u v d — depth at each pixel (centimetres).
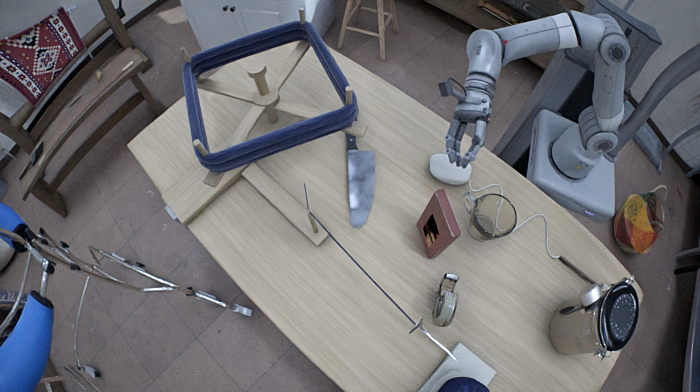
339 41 191.7
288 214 64.4
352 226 63.7
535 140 84.0
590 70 66.1
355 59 192.0
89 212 151.2
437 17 211.8
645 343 110.0
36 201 155.0
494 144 164.6
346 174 69.5
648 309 118.9
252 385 118.0
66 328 121.7
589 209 74.3
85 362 115.0
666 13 114.8
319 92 79.6
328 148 72.4
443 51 195.4
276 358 122.9
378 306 57.9
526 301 57.2
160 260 140.4
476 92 52.0
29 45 114.1
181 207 64.7
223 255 62.3
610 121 54.2
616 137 58.0
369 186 67.3
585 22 39.1
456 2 189.9
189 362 121.1
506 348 53.7
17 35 107.5
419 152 71.6
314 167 70.4
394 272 60.6
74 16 162.2
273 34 67.9
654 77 142.9
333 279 60.2
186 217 63.7
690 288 119.9
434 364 53.2
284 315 57.4
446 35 202.7
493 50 50.4
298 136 57.0
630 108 178.2
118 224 148.2
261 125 73.1
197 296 117.8
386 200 66.8
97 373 110.0
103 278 79.6
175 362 120.8
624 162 160.2
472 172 69.4
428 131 74.1
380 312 57.5
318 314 57.5
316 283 59.9
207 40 182.7
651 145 166.7
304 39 72.0
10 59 110.8
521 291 58.1
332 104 77.8
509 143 106.7
